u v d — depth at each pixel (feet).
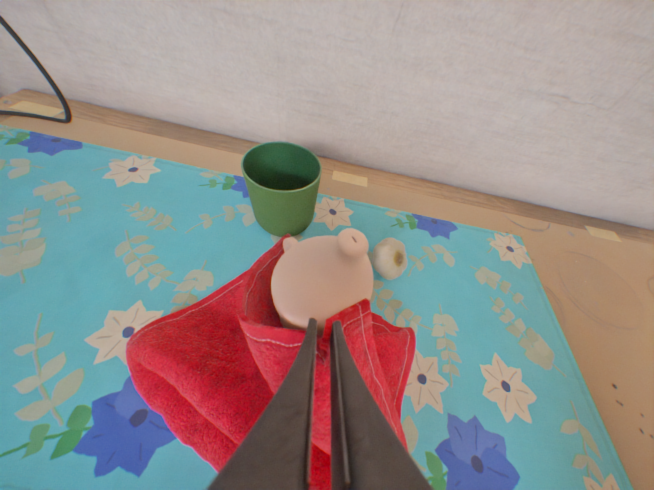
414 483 0.179
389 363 0.652
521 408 0.723
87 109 1.182
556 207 1.406
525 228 1.234
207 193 0.999
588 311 0.988
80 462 0.509
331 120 1.141
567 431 0.708
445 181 1.351
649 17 0.749
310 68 0.973
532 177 1.261
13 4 0.929
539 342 0.862
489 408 0.707
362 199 1.148
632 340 0.942
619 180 1.215
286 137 1.247
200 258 0.824
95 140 1.068
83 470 0.504
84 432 0.536
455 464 0.616
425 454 0.617
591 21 0.770
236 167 1.125
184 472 0.526
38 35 1.005
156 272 0.770
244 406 0.528
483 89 0.959
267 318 0.587
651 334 0.975
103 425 0.547
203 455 0.514
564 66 0.870
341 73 0.974
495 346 0.824
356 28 0.853
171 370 0.535
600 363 0.859
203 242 0.862
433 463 0.609
